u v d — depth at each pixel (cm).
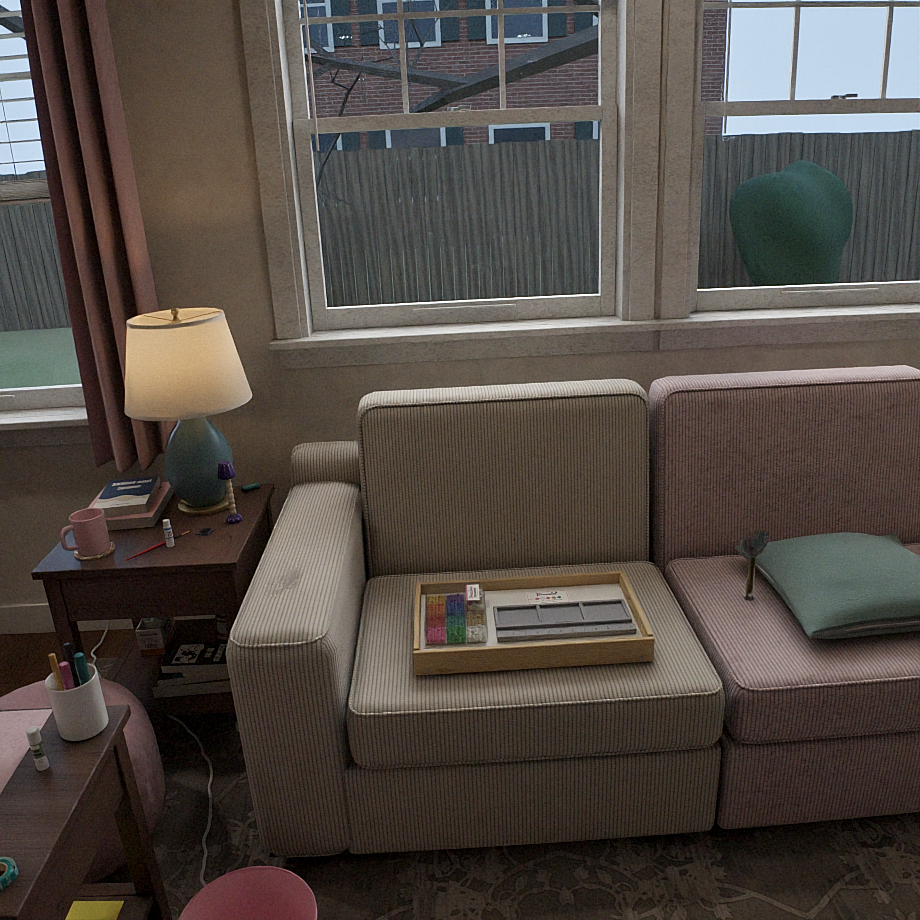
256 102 218.6
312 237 241.5
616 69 230.5
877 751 166.4
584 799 167.8
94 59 200.6
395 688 164.2
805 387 208.3
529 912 162.1
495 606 183.5
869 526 215.8
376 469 209.0
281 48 218.5
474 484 210.5
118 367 236.1
